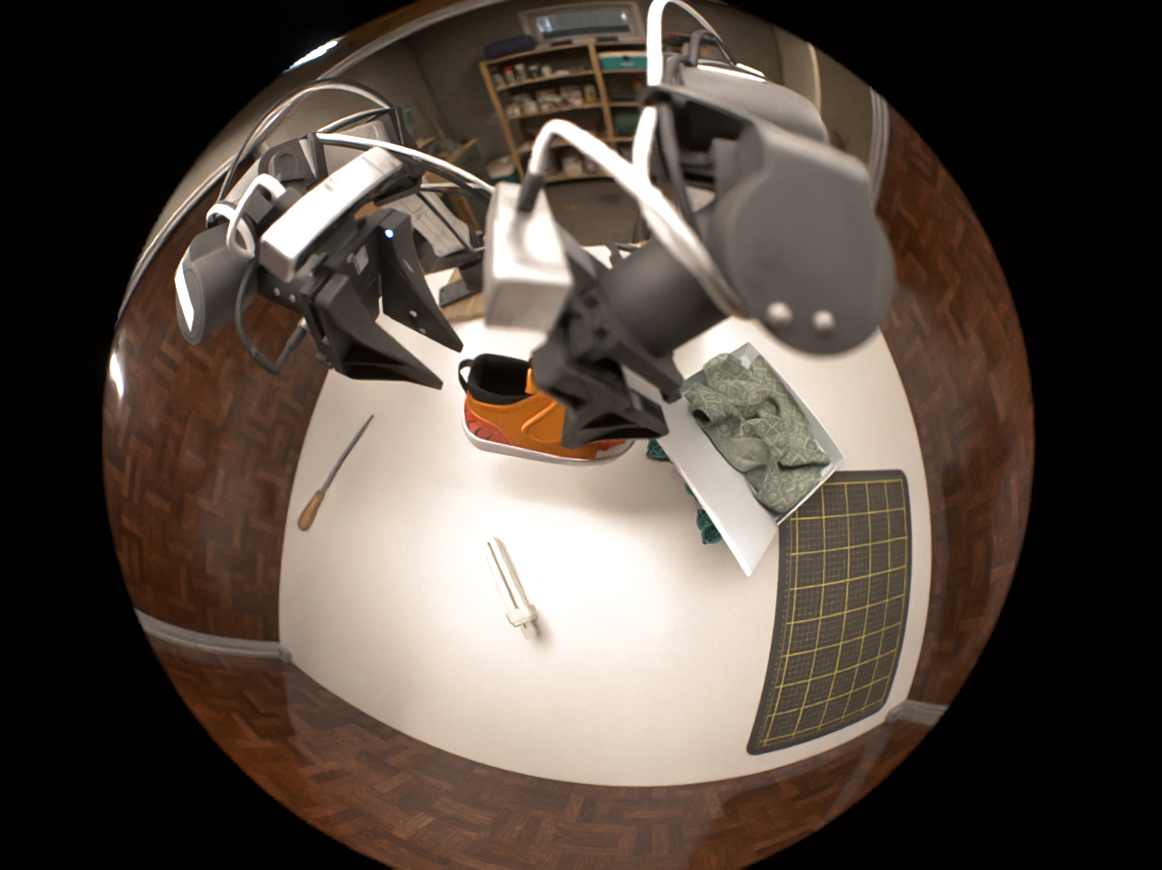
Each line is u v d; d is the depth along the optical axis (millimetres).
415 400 593
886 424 395
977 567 133
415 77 1260
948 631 151
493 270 98
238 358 417
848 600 314
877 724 175
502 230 104
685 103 82
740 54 825
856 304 62
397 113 201
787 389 428
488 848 107
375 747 267
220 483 379
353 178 102
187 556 254
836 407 431
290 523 553
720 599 373
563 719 341
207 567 303
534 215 117
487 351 601
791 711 267
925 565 278
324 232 103
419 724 355
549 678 371
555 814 199
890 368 427
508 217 110
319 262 125
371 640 427
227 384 396
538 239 107
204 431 340
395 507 515
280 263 91
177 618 163
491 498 489
